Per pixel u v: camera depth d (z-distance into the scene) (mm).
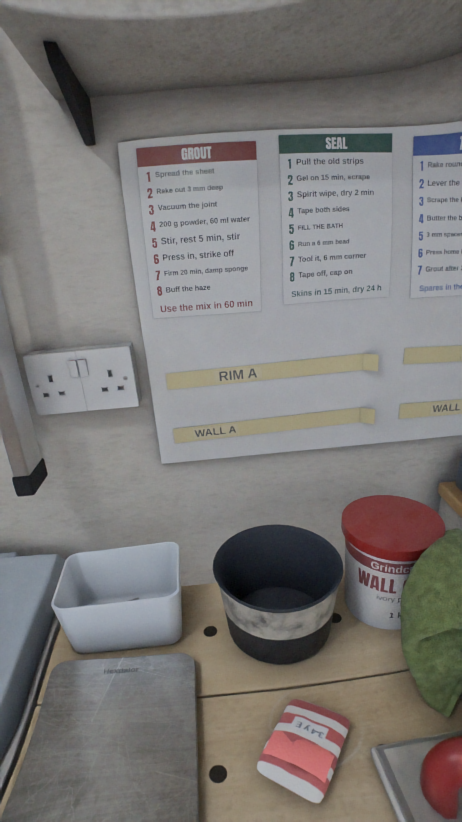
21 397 566
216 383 639
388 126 529
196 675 495
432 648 425
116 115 509
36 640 552
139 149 515
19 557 678
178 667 486
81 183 538
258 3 364
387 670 477
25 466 562
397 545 482
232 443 680
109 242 569
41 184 534
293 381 646
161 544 590
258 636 479
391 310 613
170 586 613
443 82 516
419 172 541
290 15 378
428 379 657
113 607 495
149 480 710
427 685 425
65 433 670
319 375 644
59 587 528
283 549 586
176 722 423
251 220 556
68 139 515
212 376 634
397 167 539
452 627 392
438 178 544
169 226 554
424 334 629
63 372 599
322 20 392
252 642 490
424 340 633
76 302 596
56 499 714
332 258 580
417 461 725
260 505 741
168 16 364
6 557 682
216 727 433
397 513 537
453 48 494
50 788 370
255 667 499
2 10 365
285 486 730
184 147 518
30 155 519
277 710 446
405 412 675
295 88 507
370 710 433
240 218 555
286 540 581
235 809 359
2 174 525
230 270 579
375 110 521
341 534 775
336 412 668
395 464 725
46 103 499
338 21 398
